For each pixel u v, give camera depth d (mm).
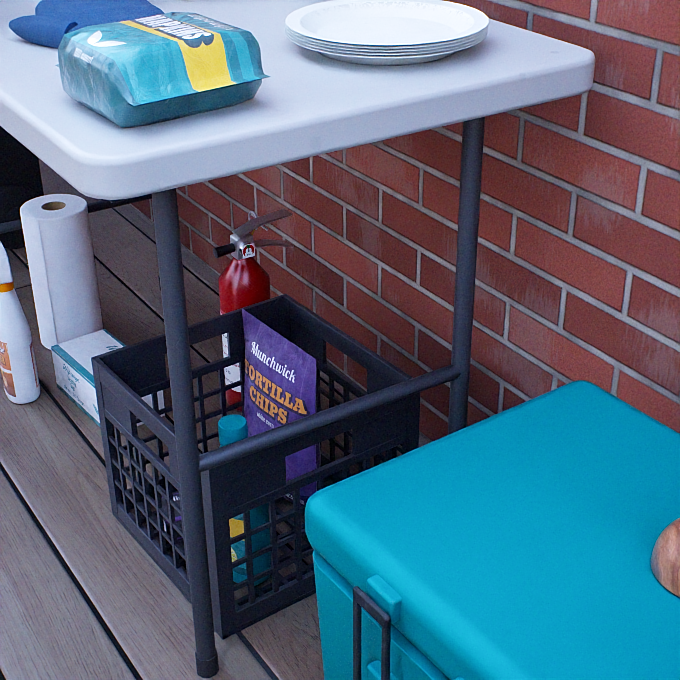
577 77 1209
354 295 1946
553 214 1445
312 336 1692
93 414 1917
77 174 973
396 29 1269
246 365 1679
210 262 2447
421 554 1011
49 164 1033
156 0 1466
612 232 1363
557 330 1504
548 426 1190
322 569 1101
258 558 1526
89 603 1539
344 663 1129
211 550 1407
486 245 1585
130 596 1548
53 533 1668
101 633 1486
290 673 1422
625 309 1381
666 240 1291
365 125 1079
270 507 1428
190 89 1013
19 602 1539
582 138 1362
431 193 1664
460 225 1344
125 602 1538
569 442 1163
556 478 1109
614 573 987
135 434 1529
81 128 1017
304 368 1556
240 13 1399
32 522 1691
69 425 1921
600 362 1448
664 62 1221
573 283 1450
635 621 935
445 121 1132
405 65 1189
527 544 1022
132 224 2678
